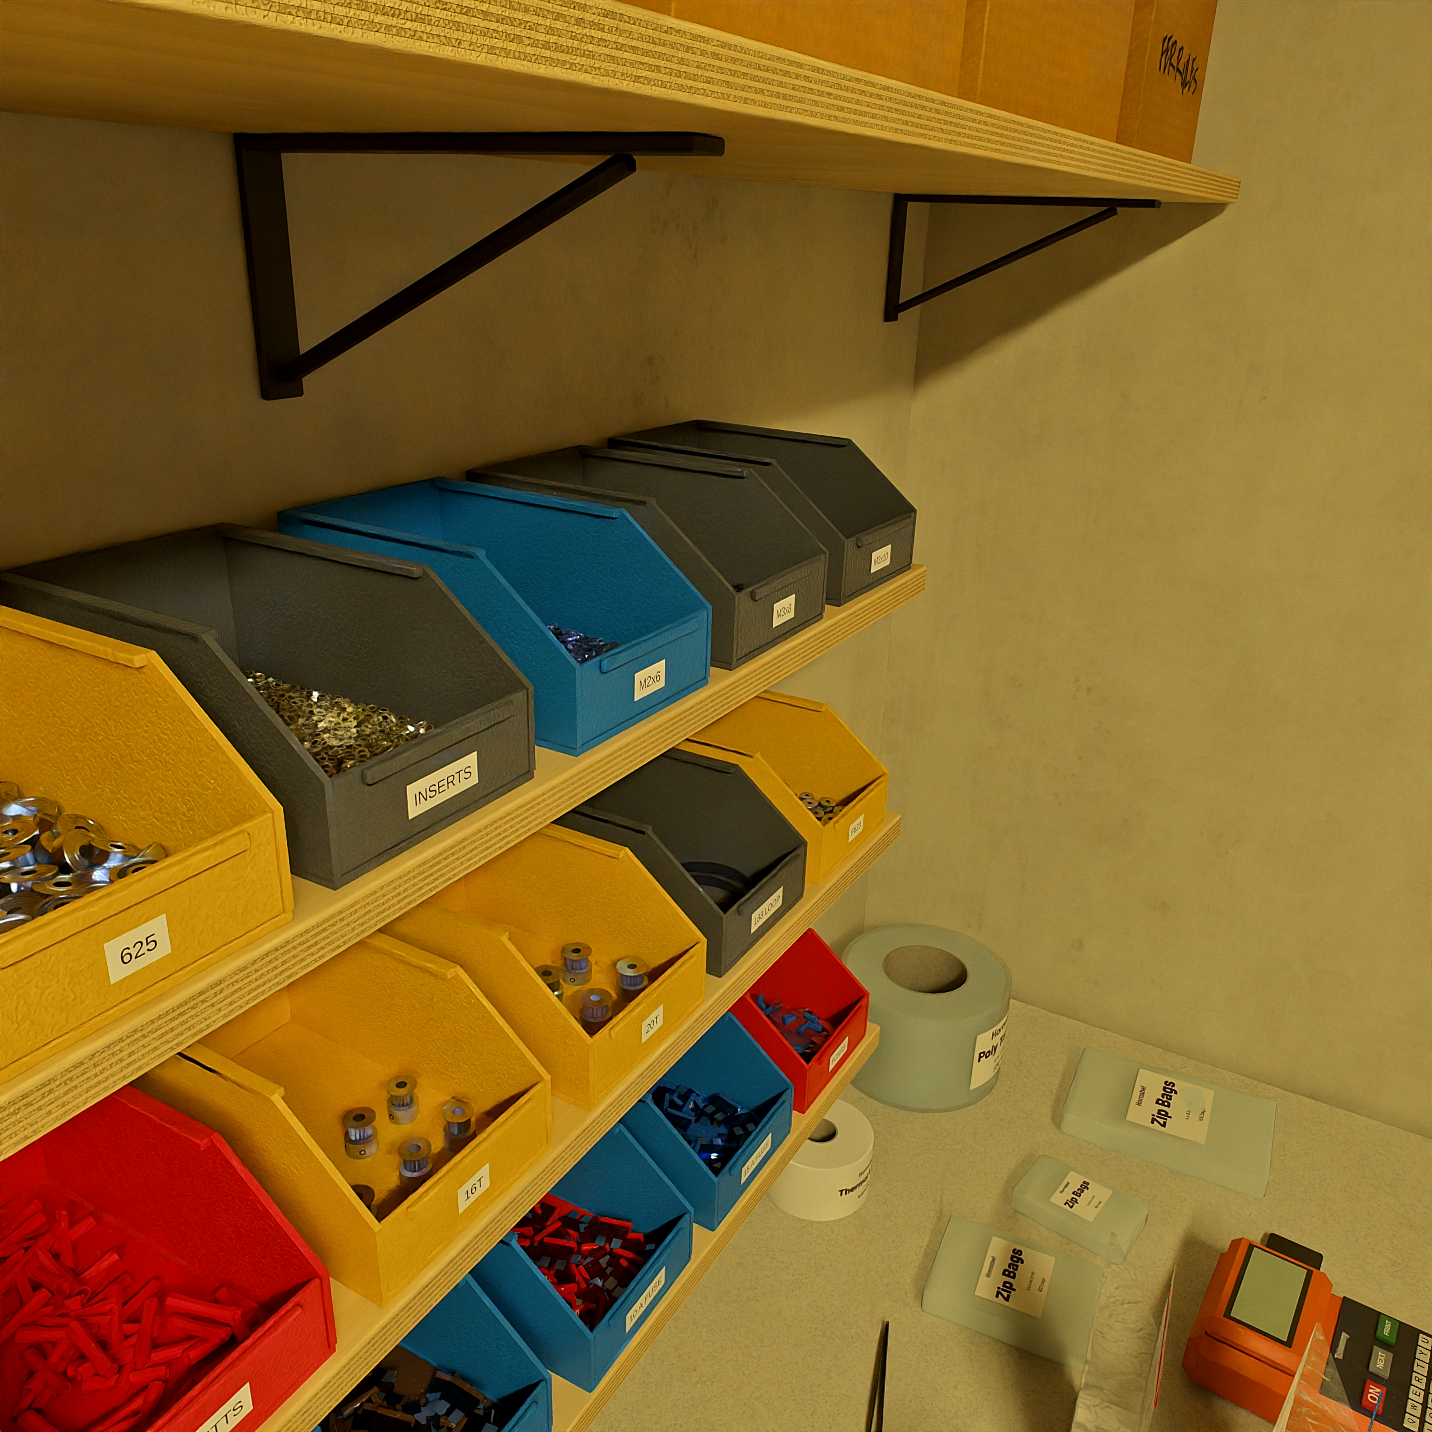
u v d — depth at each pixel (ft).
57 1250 1.480
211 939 1.097
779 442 2.524
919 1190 3.334
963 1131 3.557
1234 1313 2.736
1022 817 4.008
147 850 1.189
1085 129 2.170
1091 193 2.725
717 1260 3.086
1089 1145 3.520
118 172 1.442
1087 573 3.645
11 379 1.387
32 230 1.371
